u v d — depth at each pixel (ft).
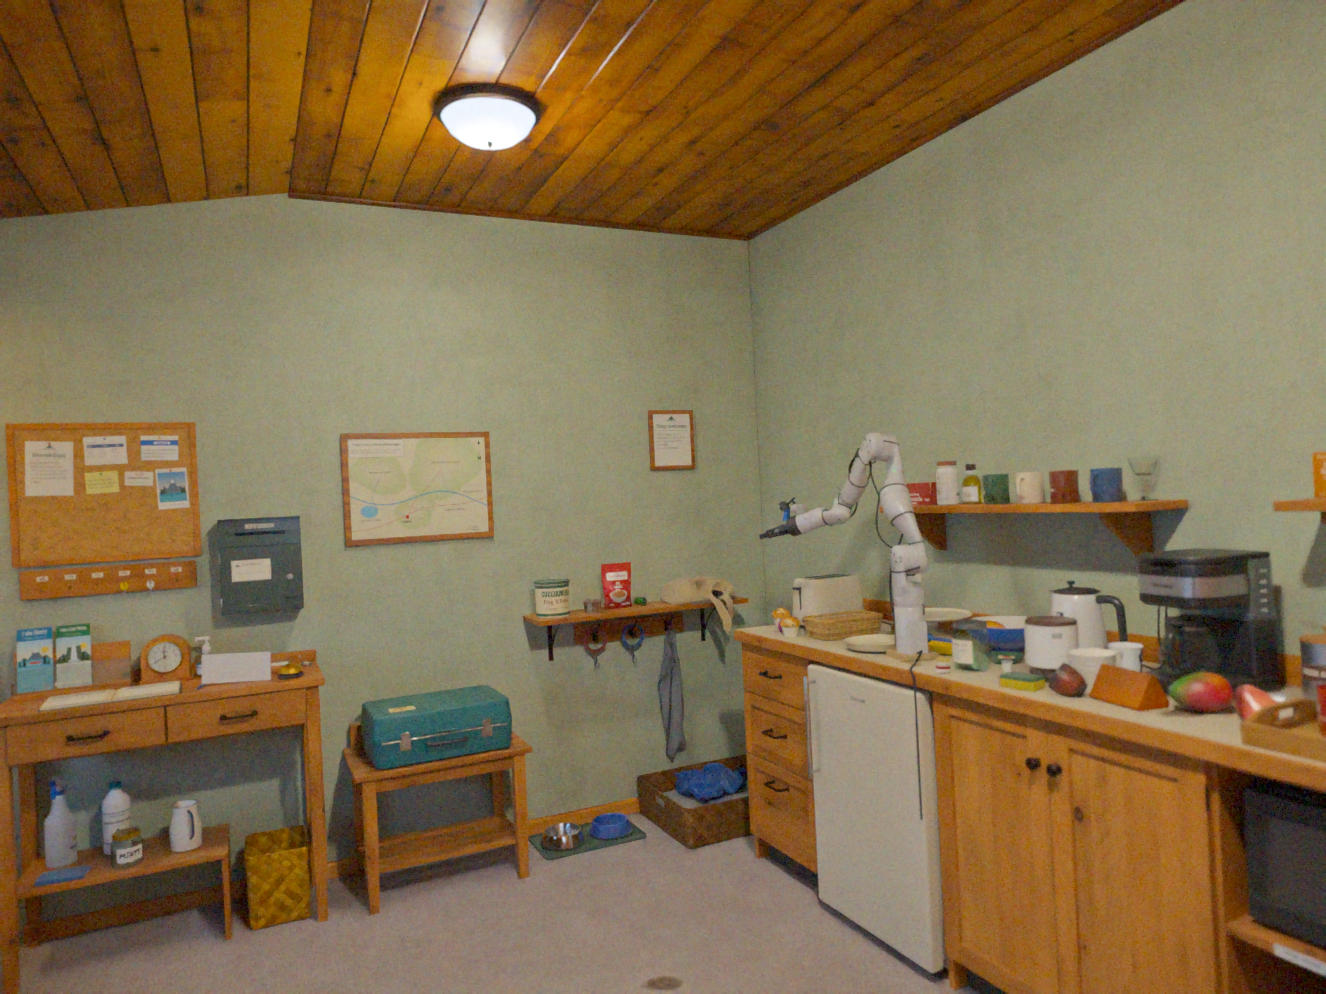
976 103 9.650
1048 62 8.778
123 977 9.111
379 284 11.789
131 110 8.208
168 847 10.026
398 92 8.739
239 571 10.608
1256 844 5.719
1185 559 6.691
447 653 12.062
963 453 10.216
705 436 13.870
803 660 10.026
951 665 8.450
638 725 13.263
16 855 9.943
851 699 9.101
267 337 11.184
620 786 13.117
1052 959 7.025
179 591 10.698
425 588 11.958
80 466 10.255
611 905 10.187
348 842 11.462
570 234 12.976
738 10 7.553
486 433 12.300
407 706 10.870
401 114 9.229
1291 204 6.936
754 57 8.395
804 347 13.001
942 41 8.257
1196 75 7.573
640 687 13.292
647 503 13.412
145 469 10.537
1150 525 8.100
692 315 13.820
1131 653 7.389
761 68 8.612
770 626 11.424
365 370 11.684
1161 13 7.817
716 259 14.028
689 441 13.684
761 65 8.551
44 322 10.171
